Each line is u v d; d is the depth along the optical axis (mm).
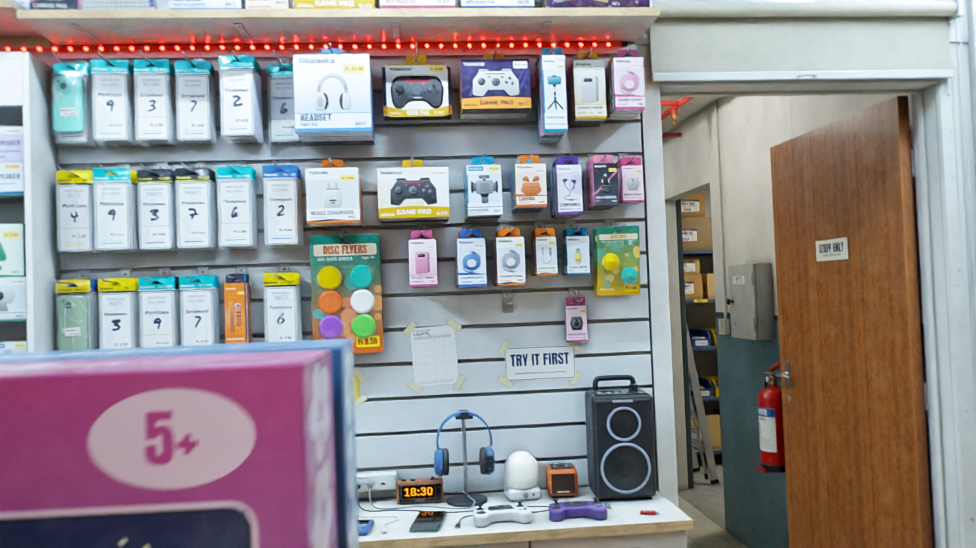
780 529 3815
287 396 274
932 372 2480
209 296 2131
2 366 314
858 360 2823
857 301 2817
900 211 2557
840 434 2957
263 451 273
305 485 274
